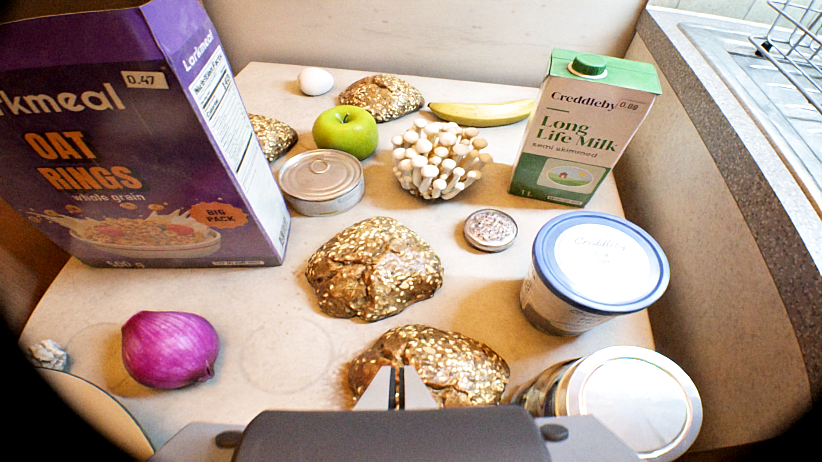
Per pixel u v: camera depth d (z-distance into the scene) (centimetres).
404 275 34.7
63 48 17.3
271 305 34.5
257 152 31.4
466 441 5.5
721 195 32.7
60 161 23.2
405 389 13.0
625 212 51.2
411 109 56.3
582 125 36.0
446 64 65.7
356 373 29.2
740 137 31.4
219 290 35.1
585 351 33.0
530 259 40.0
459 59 64.7
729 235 30.8
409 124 55.6
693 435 17.4
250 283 36.0
